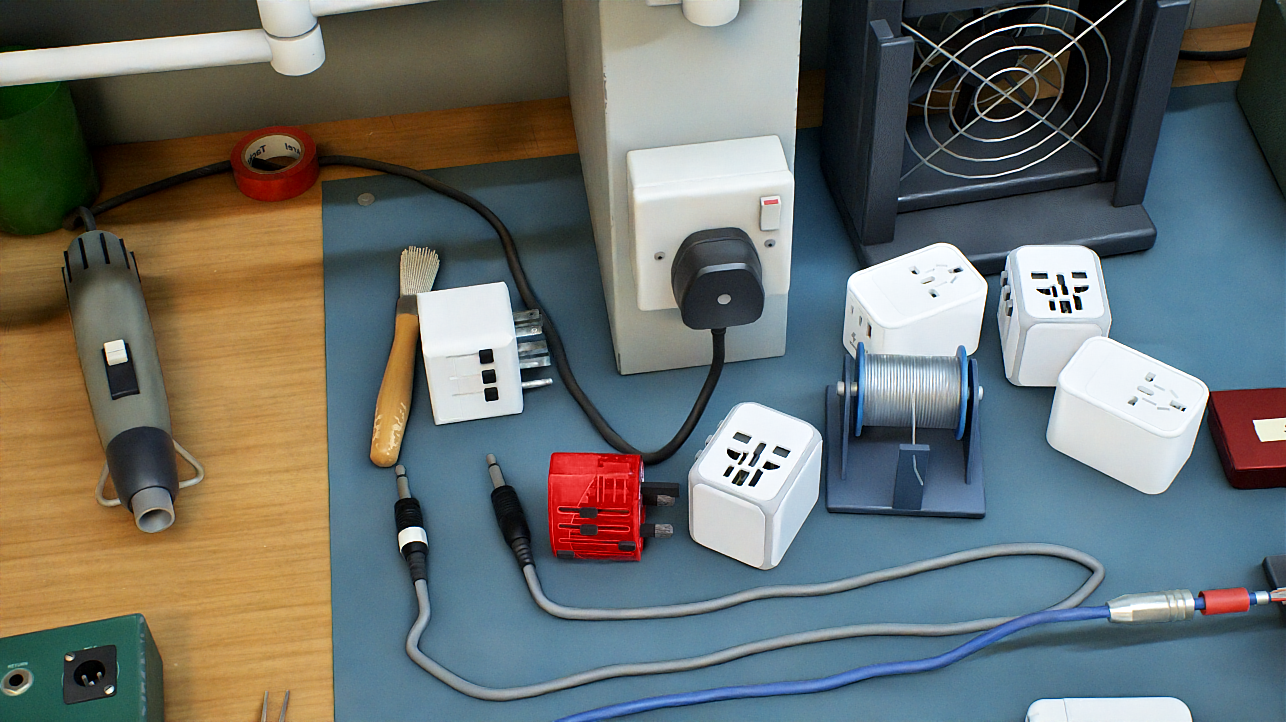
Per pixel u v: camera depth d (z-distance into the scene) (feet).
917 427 3.423
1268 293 3.683
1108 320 3.387
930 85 3.711
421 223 3.897
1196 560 3.224
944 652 3.102
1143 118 3.593
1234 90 4.140
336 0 2.674
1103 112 3.735
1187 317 3.642
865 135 3.541
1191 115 4.082
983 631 3.130
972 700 3.035
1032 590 3.188
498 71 4.116
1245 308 3.656
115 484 3.249
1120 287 3.706
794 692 3.042
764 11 2.966
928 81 3.721
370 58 4.040
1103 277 3.728
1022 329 3.402
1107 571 3.212
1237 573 3.202
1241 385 3.511
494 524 3.321
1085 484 3.350
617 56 2.991
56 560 3.298
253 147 4.021
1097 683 3.052
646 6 2.925
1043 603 3.168
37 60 2.692
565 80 4.161
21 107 3.959
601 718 3.015
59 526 3.352
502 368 3.391
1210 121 4.066
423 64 4.072
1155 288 3.702
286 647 3.152
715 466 3.151
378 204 3.943
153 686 2.973
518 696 3.047
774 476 3.132
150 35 3.914
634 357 3.532
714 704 3.042
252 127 4.134
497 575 3.240
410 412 3.518
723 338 3.254
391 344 3.647
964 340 3.539
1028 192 3.796
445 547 3.287
